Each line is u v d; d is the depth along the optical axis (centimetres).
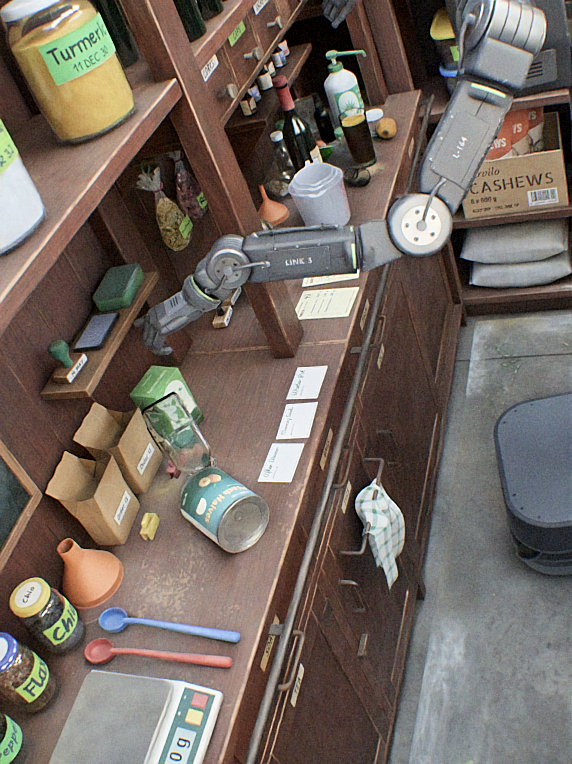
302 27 257.2
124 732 102.8
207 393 157.6
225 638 113.0
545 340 268.0
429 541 224.9
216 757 101.2
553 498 191.3
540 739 174.4
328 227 121.8
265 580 119.9
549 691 182.0
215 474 127.1
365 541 152.4
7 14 99.8
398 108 225.4
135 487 141.6
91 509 136.3
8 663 107.8
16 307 85.9
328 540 147.4
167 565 128.4
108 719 105.1
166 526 134.8
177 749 100.7
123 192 152.9
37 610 114.3
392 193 192.1
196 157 129.6
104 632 122.4
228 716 105.1
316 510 128.2
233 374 159.3
